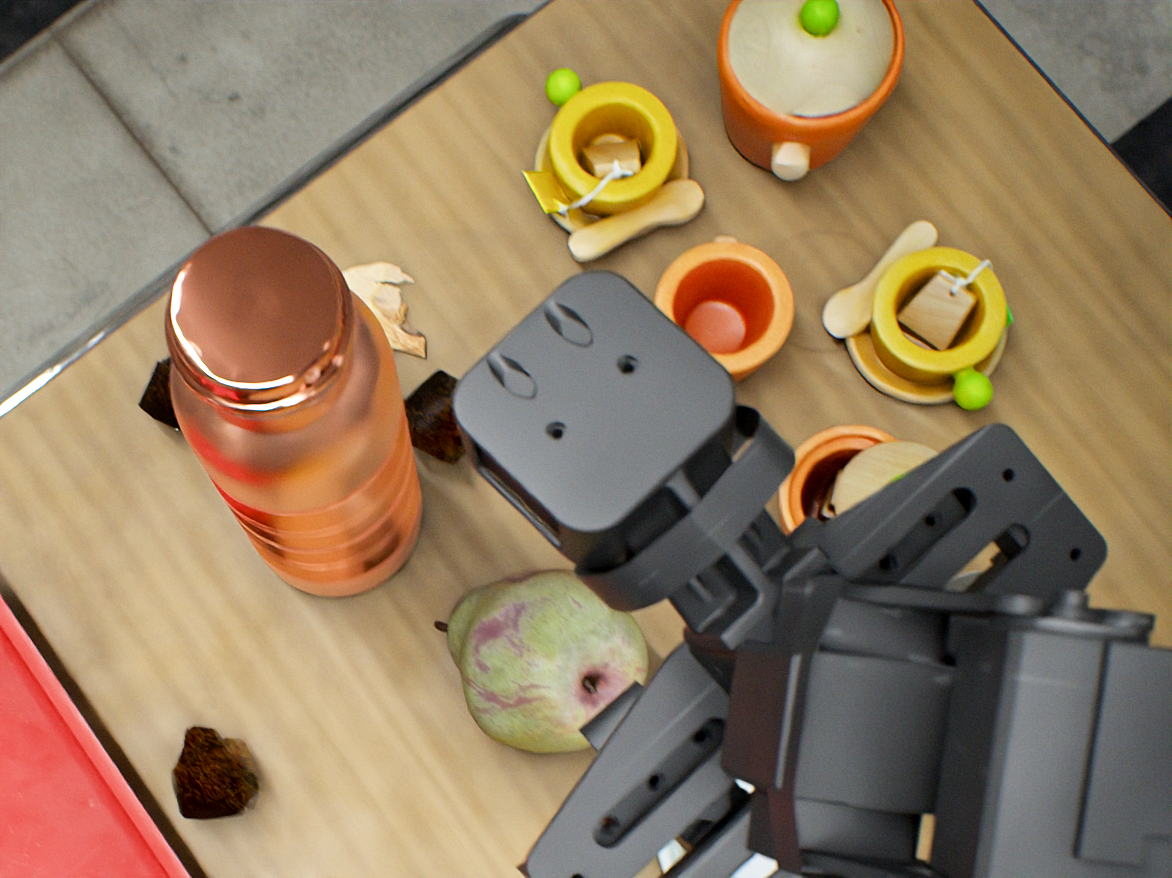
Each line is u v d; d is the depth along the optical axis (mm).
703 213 797
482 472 399
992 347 739
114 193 1785
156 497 802
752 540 389
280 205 817
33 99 1807
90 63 1807
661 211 782
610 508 368
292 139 1776
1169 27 1712
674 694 411
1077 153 786
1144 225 779
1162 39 1711
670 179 792
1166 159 1691
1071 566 419
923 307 754
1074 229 781
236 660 788
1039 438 770
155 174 1784
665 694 411
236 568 794
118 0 1814
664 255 796
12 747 788
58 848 780
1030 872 298
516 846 765
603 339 378
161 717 787
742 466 370
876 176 793
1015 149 789
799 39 716
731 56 734
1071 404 771
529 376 380
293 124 1778
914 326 758
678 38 810
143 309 816
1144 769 294
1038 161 787
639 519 375
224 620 791
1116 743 294
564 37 815
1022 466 416
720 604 390
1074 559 421
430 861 768
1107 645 295
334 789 776
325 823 774
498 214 806
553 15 817
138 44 1806
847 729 345
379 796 774
